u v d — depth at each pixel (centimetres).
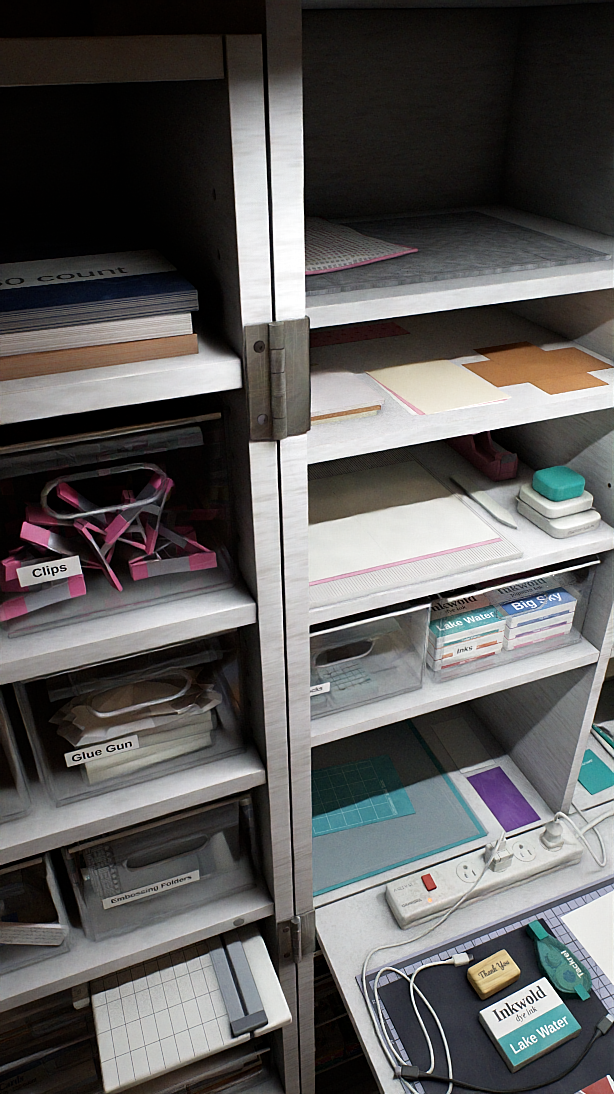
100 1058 66.9
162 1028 68.8
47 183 67.8
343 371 84.7
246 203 40.3
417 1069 91.5
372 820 122.0
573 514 95.6
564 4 85.3
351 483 104.3
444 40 91.6
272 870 70.6
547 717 119.2
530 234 85.8
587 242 84.0
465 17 91.1
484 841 119.0
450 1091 90.3
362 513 97.8
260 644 56.1
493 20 92.4
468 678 99.8
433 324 102.3
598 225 88.2
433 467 110.0
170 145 50.4
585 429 97.4
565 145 90.5
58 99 65.0
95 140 67.5
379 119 93.5
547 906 109.7
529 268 74.8
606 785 127.2
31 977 67.9
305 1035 88.5
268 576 53.1
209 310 49.7
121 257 50.6
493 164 101.4
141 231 66.3
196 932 71.4
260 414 46.4
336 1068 153.9
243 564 55.7
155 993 71.7
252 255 41.7
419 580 86.8
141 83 54.6
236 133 38.4
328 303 66.5
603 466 95.7
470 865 111.6
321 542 92.3
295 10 36.6
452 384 84.3
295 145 39.7
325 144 92.8
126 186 68.6
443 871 110.9
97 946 70.2
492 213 98.1
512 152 99.6
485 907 110.0
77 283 45.5
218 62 36.8
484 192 103.0
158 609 53.7
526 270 74.6
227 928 72.8
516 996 97.5
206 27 44.9
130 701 60.3
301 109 38.9
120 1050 67.3
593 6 82.4
